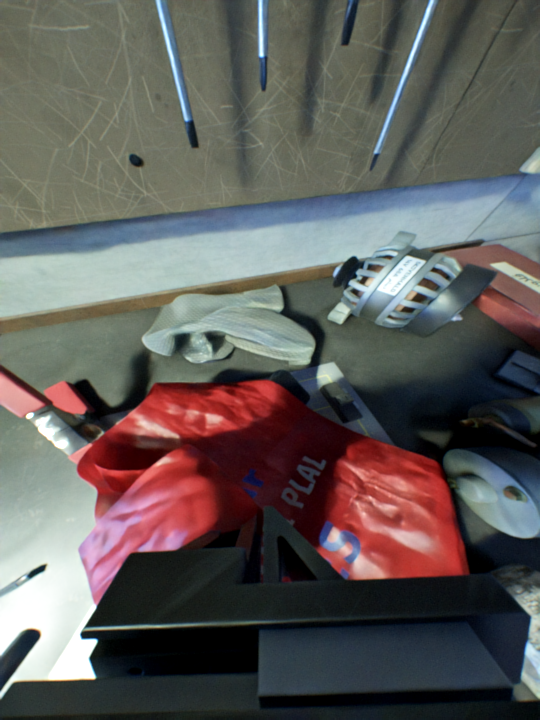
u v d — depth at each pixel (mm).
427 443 238
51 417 197
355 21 155
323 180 246
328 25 154
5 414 262
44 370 298
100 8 128
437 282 242
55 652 156
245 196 240
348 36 146
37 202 199
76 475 223
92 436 240
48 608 169
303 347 293
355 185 260
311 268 387
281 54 160
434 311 248
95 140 174
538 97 227
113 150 182
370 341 324
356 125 209
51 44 134
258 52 143
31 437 246
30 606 170
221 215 281
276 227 316
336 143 218
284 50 159
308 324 345
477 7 164
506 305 326
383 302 271
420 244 428
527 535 153
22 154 171
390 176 262
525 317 310
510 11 170
